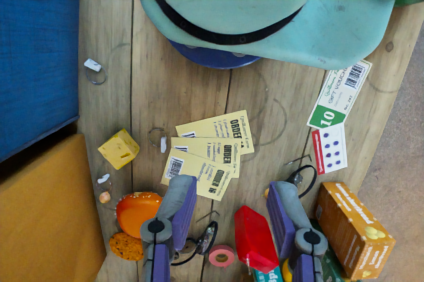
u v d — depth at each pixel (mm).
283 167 401
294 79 343
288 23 147
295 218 89
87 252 395
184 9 115
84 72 337
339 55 156
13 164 274
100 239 450
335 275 323
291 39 152
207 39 151
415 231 1688
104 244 469
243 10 108
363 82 343
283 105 359
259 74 341
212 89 350
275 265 341
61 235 316
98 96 352
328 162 397
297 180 394
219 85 347
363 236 286
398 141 1381
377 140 382
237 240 363
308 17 147
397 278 1914
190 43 157
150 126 372
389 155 1419
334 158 394
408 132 1357
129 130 375
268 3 102
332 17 146
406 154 1417
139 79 343
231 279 517
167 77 342
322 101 355
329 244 385
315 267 69
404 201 1567
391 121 1329
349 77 340
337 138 379
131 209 372
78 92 349
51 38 257
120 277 518
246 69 338
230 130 374
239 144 383
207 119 367
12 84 214
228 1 104
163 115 365
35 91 250
